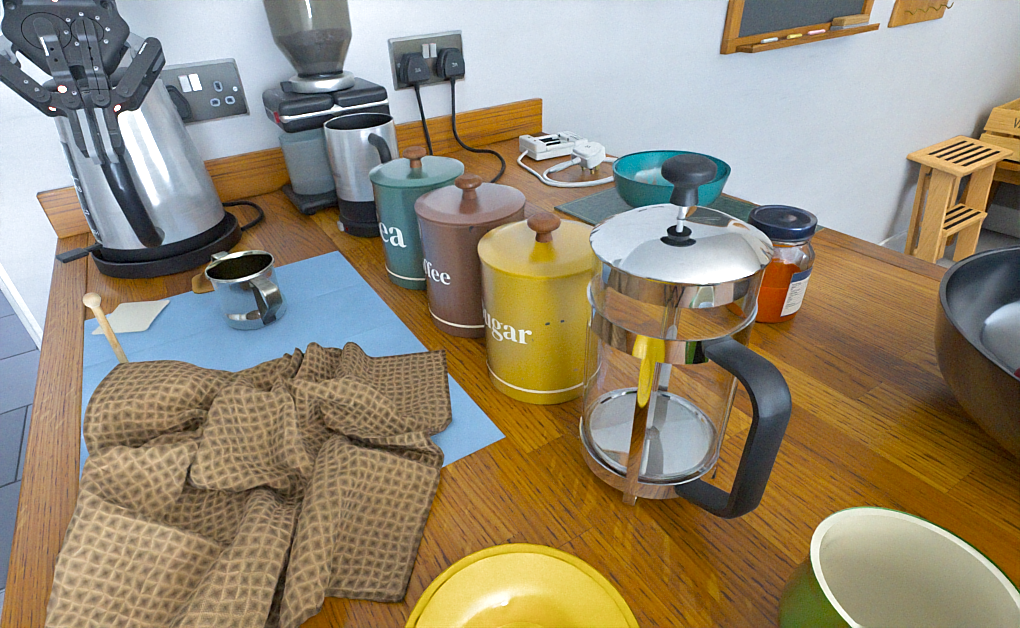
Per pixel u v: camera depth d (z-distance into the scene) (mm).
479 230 488
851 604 301
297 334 578
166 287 682
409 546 359
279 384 412
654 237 295
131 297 665
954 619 265
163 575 323
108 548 323
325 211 867
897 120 1976
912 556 272
